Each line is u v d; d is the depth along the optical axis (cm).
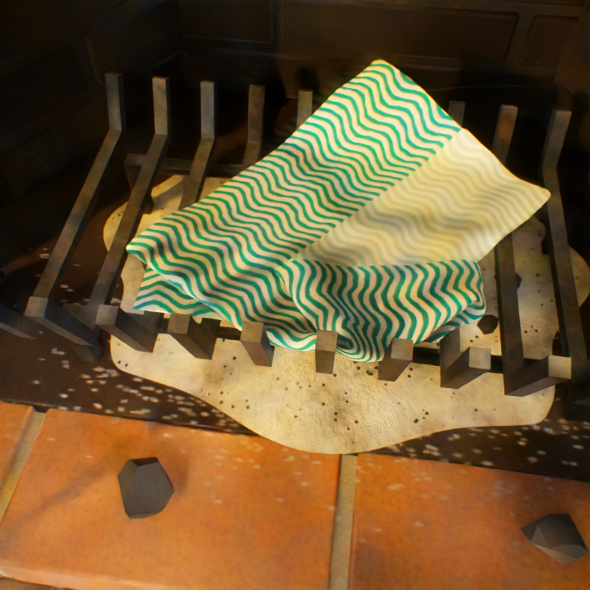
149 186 52.8
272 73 70.1
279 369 50.4
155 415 48.9
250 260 46.7
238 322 43.3
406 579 41.6
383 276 45.9
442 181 52.4
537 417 48.7
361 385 49.7
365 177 52.9
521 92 67.9
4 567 43.1
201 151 55.0
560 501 44.8
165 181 65.0
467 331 52.8
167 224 48.7
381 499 44.9
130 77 65.9
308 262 45.1
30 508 44.6
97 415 49.0
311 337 40.4
